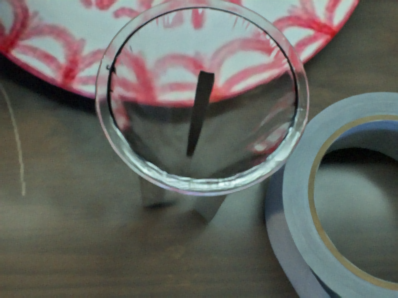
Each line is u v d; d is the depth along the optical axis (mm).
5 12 307
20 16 308
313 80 330
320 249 253
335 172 313
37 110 312
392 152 312
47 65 298
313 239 255
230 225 300
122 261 290
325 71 332
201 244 295
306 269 255
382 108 277
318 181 311
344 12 320
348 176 313
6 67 319
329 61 335
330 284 249
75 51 303
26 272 285
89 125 311
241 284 290
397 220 307
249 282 291
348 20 344
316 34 315
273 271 294
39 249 289
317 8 322
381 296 249
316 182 311
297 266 267
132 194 301
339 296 250
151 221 297
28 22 307
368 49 339
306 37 315
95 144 308
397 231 305
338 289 248
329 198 308
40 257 288
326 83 330
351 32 342
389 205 309
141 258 291
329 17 319
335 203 308
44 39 304
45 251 289
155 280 288
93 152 307
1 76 317
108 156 307
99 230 294
